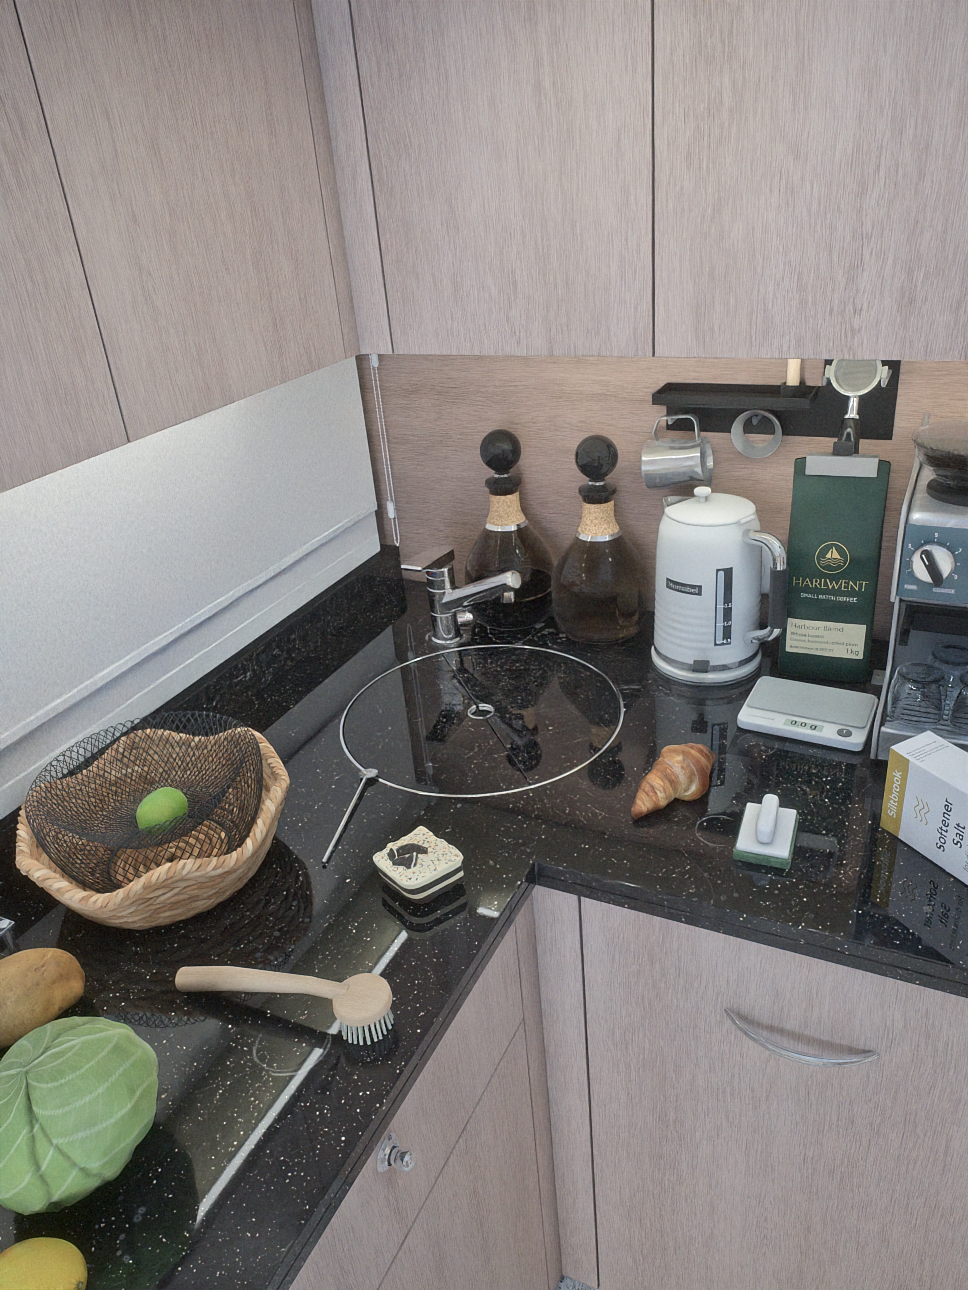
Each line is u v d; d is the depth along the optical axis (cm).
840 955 96.7
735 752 125.2
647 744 128.5
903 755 103.5
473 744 131.9
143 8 89.8
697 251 104.6
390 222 118.5
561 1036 123.9
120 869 112.2
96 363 90.4
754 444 143.4
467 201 113.2
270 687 150.8
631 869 106.9
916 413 132.3
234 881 104.7
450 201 114.0
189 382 101.5
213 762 123.2
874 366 127.6
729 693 138.3
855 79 91.5
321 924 103.1
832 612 133.7
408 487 174.9
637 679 143.9
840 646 135.8
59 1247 68.7
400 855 105.5
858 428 128.7
